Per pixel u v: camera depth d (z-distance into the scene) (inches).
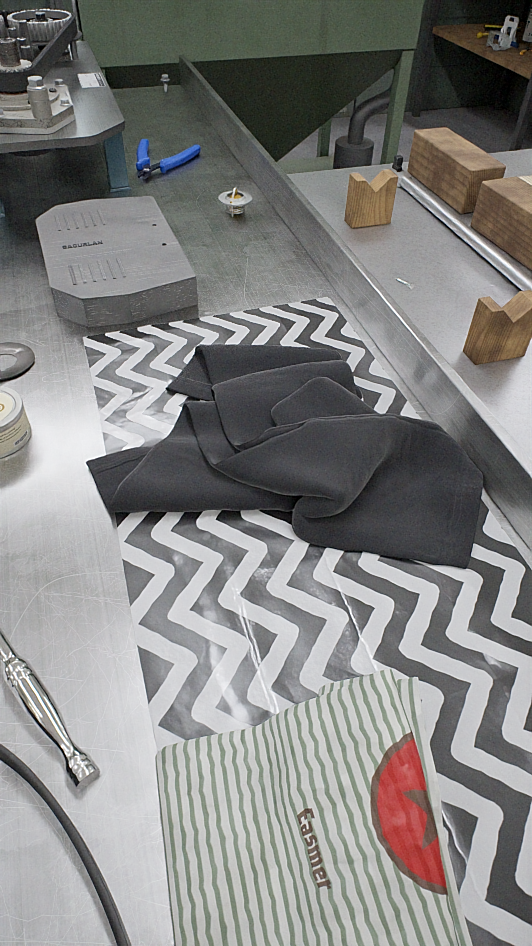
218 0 56.71
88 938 13.40
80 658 17.87
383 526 21.00
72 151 45.10
